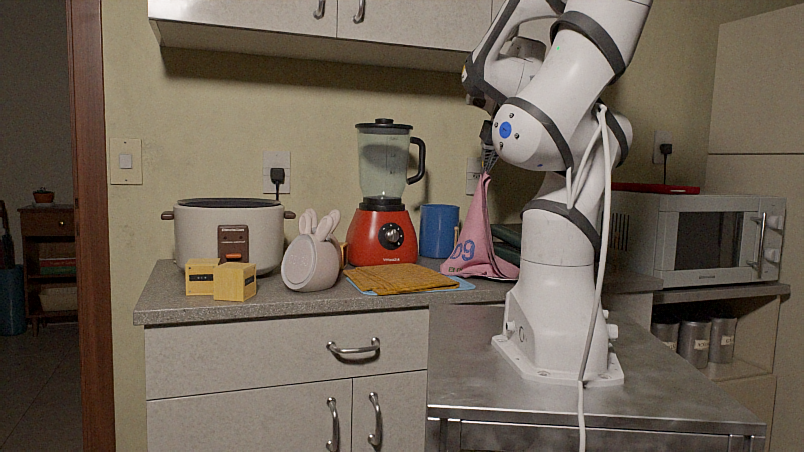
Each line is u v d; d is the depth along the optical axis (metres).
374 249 1.376
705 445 0.625
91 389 1.431
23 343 3.198
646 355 0.828
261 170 1.524
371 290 1.157
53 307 3.354
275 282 1.220
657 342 0.891
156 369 1.006
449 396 0.663
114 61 1.371
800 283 1.666
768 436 1.700
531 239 0.810
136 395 1.482
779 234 1.613
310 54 1.452
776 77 1.729
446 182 1.720
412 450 1.209
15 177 3.399
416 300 1.152
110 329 1.430
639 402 0.661
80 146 1.358
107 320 1.425
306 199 1.576
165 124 1.428
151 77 1.404
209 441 1.055
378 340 1.150
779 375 1.730
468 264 1.344
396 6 1.283
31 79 3.367
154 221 1.446
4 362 2.904
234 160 1.497
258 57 1.486
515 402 0.651
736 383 1.623
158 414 1.017
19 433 2.182
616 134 0.801
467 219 1.355
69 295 3.372
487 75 1.085
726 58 1.894
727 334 1.733
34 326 3.300
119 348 1.454
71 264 3.342
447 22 1.331
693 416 0.628
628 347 0.862
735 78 1.863
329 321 1.108
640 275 1.420
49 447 2.085
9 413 2.345
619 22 0.707
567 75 0.733
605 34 0.709
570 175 0.775
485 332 0.918
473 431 0.640
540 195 0.838
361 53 1.418
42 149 3.430
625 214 1.601
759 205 1.573
